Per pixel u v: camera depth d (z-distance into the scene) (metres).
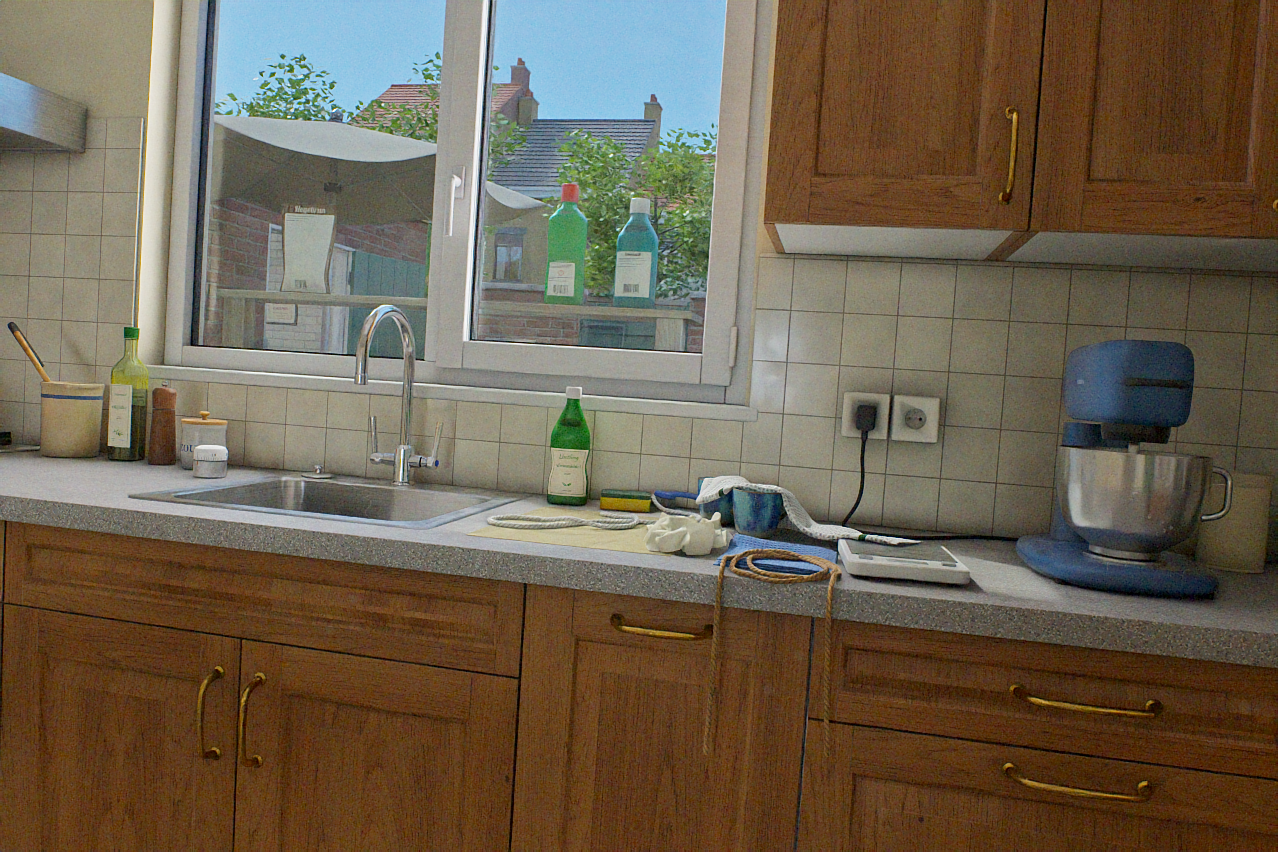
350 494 1.846
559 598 1.276
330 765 1.361
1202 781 1.106
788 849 1.217
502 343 1.966
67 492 1.497
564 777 1.283
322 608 1.359
